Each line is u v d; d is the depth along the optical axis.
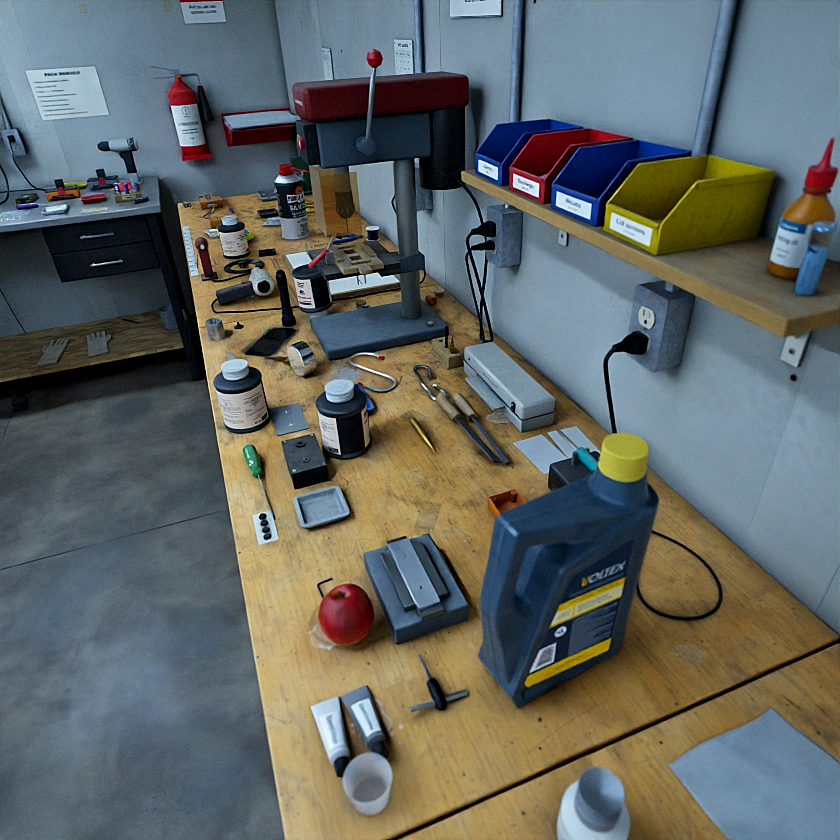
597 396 1.127
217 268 1.952
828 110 0.613
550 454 1.066
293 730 0.672
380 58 1.102
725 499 0.877
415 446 1.104
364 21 1.854
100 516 2.329
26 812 1.455
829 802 0.589
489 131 1.280
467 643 0.755
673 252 0.681
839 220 0.629
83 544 2.206
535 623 0.621
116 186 2.745
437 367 1.347
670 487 0.988
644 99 0.845
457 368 1.340
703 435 0.889
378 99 1.178
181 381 3.187
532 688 0.687
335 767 0.619
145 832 1.408
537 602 0.617
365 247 1.382
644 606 0.791
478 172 1.042
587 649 0.696
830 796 0.593
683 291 0.851
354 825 0.590
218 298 1.671
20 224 2.523
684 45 0.761
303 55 2.715
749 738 0.643
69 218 2.575
